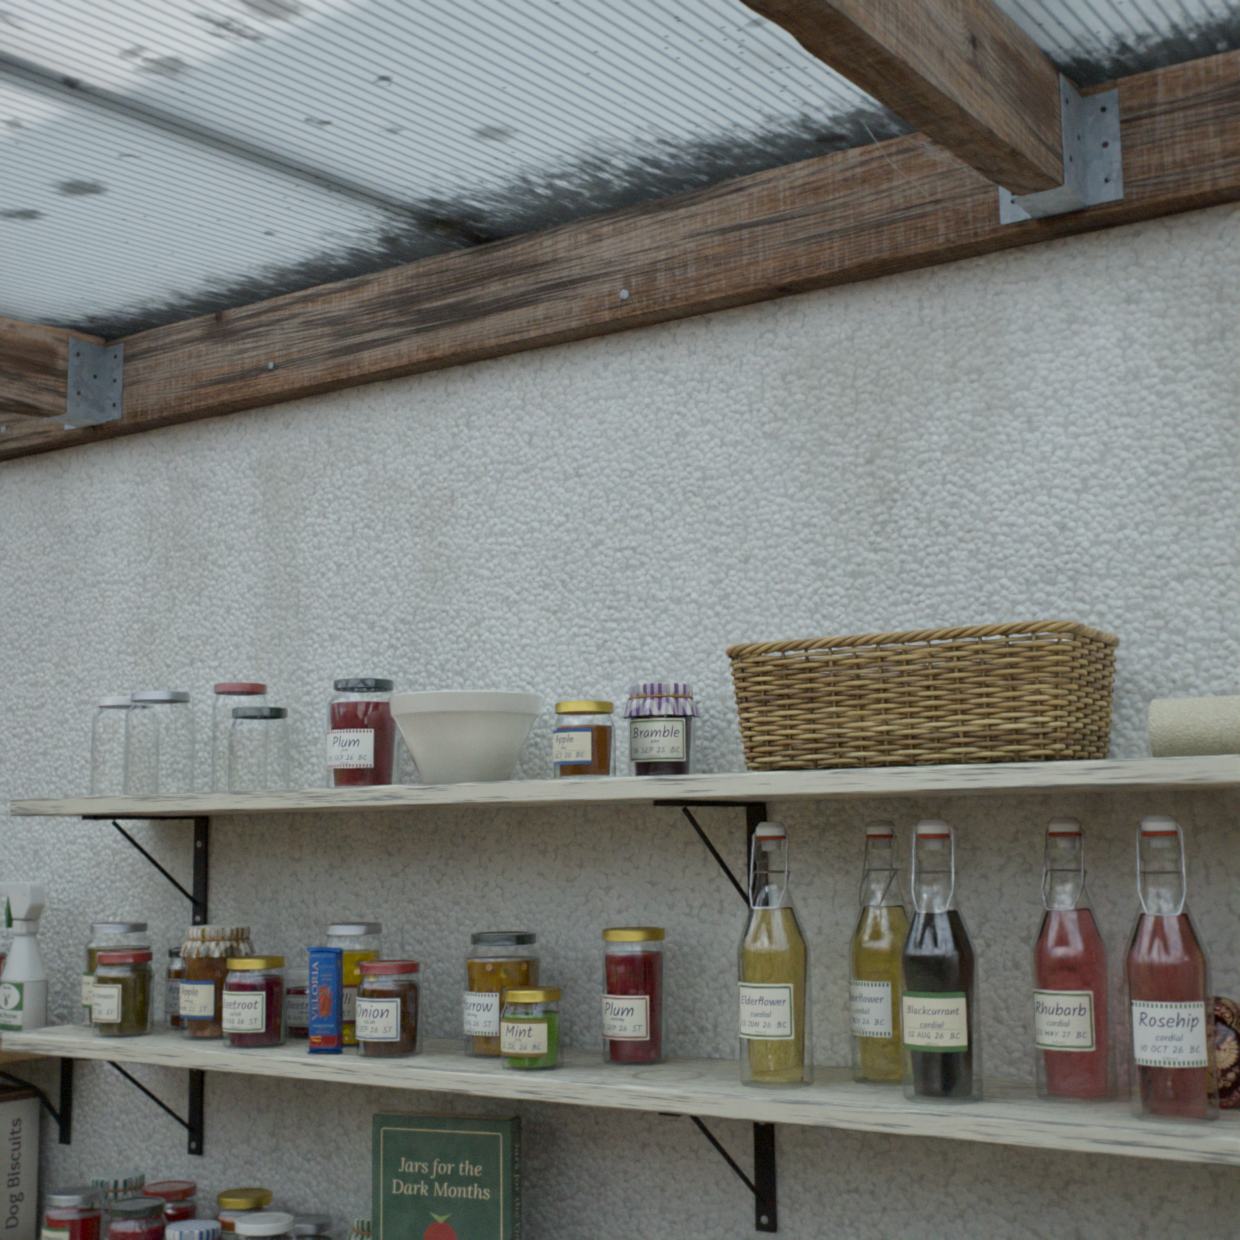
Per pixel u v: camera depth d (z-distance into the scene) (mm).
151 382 2297
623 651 1878
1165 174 1543
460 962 1960
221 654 2234
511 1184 1757
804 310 1793
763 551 1791
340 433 2154
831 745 1504
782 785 1507
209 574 2262
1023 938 1592
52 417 2308
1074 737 1422
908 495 1704
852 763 1496
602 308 1884
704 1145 1758
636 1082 1587
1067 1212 1543
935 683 1449
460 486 2034
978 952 1615
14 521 2508
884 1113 1422
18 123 1567
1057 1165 1552
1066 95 1550
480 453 2021
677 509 1857
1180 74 1544
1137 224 1600
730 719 1793
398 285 2060
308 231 1930
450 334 2005
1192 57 1542
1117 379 1596
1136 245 1599
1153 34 1491
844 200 1726
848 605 1729
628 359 1914
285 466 2203
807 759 1514
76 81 1478
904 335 1724
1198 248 1565
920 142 1685
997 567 1643
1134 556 1570
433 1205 1781
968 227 1646
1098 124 1581
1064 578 1605
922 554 1689
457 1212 1772
